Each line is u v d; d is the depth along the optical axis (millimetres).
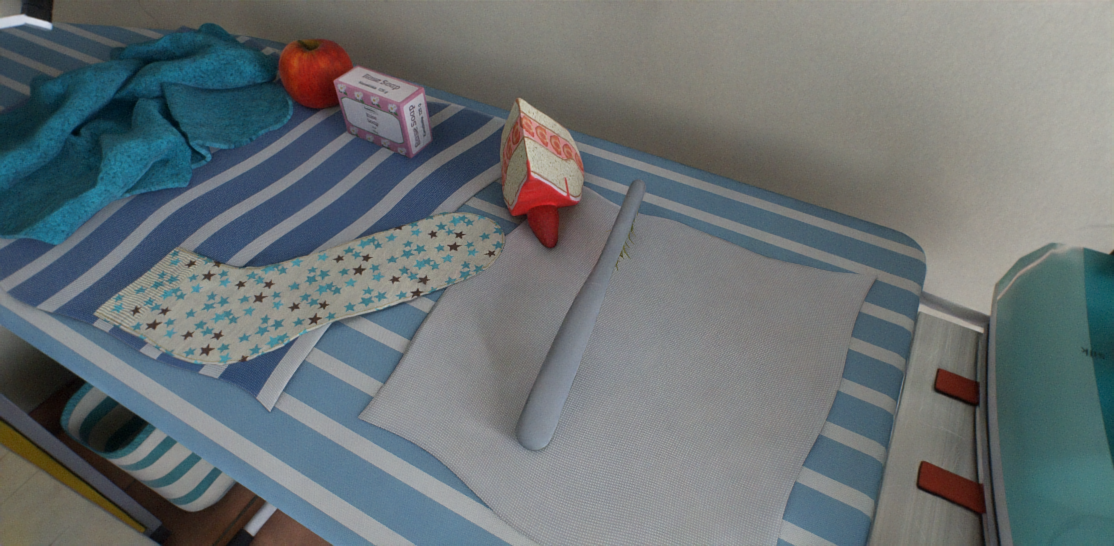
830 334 431
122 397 415
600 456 375
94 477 1007
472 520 352
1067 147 428
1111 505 289
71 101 566
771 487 359
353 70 569
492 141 586
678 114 565
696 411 394
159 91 610
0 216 522
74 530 495
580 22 552
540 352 424
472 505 357
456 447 381
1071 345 350
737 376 410
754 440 379
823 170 531
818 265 475
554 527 347
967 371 426
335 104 623
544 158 466
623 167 558
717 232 501
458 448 380
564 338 396
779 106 512
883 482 375
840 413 391
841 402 396
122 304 457
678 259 481
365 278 471
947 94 444
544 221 481
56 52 725
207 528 1220
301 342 435
